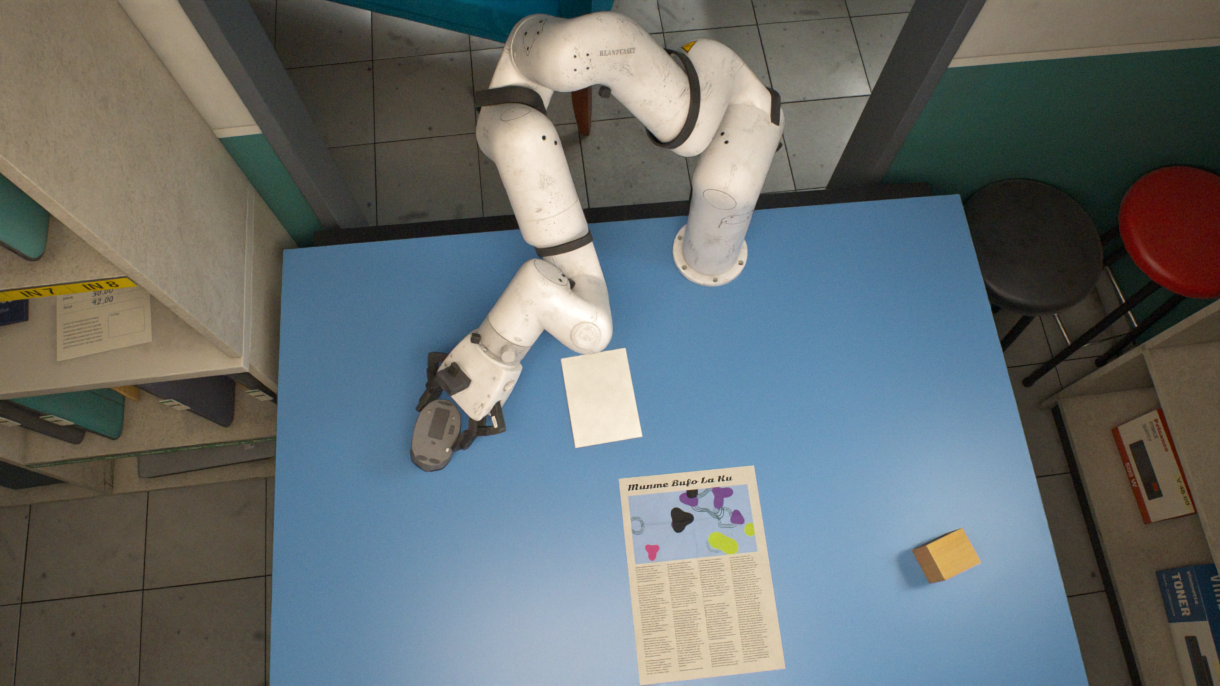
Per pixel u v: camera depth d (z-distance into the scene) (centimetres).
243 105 123.0
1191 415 173.0
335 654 120.3
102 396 164.5
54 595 202.0
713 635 122.1
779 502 129.0
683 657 121.0
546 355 136.5
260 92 119.9
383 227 144.2
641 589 124.2
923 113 148.2
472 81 255.7
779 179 245.7
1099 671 200.4
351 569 124.4
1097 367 227.4
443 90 254.2
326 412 132.6
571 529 127.0
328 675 119.3
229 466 203.0
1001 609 124.1
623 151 247.9
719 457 131.3
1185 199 170.6
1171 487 190.8
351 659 120.1
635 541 126.6
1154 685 189.3
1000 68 138.2
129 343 129.9
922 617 123.5
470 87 254.7
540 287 111.2
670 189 243.8
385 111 251.3
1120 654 201.8
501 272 141.4
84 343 129.8
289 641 120.7
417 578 124.1
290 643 120.6
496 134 102.0
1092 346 229.5
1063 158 170.1
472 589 123.8
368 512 127.3
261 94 120.3
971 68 137.2
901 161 163.3
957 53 133.2
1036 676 120.9
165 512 209.5
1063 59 137.8
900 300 141.0
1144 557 199.3
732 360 136.8
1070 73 141.9
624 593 124.0
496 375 117.4
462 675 119.7
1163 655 191.6
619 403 133.5
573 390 134.2
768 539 127.1
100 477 195.6
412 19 220.4
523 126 100.4
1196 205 170.2
